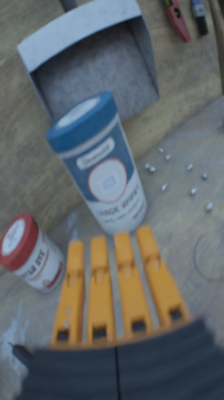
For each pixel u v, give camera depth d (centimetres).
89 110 20.6
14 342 26.2
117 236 13.2
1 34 18.8
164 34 32.5
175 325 5.4
